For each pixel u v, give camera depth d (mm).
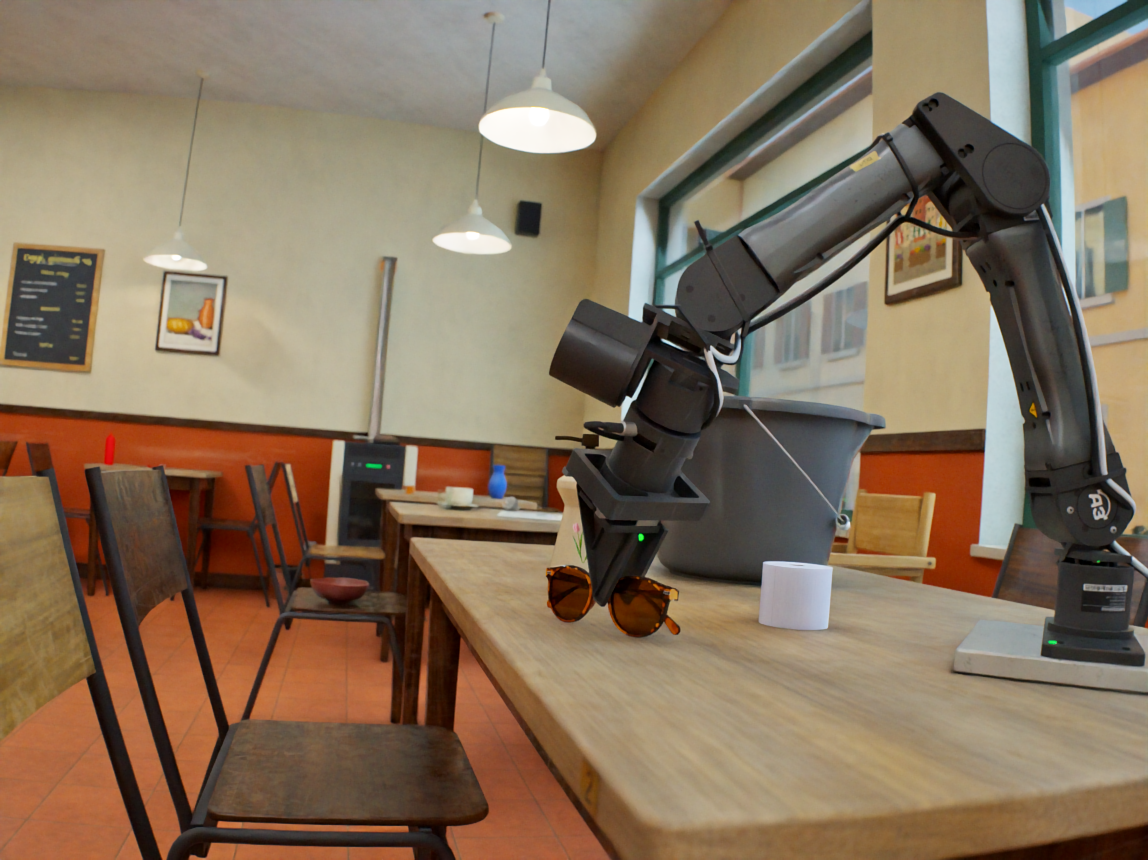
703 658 646
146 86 5266
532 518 2523
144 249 5408
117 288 5364
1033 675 604
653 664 612
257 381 5599
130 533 1062
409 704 2398
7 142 5156
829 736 448
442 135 5907
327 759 1188
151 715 942
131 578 1002
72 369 5271
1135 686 567
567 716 460
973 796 356
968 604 1085
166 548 1233
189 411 5487
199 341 5484
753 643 723
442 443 5892
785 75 3523
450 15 4339
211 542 5519
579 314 675
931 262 2420
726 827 323
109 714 756
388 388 5816
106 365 5348
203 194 5503
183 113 5462
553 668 577
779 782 370
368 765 1182
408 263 5850
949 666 658
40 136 5215
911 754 418
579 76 4997
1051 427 654
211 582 5509
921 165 661
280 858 1809
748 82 3789
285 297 5645
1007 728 472
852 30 3083
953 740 446
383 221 5807
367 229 5780
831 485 1183
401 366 5838
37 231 5222
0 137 5143
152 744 2431
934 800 351
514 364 6031
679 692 532
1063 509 648
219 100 5516
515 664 584
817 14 3181
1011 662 612
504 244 4394
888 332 2651
